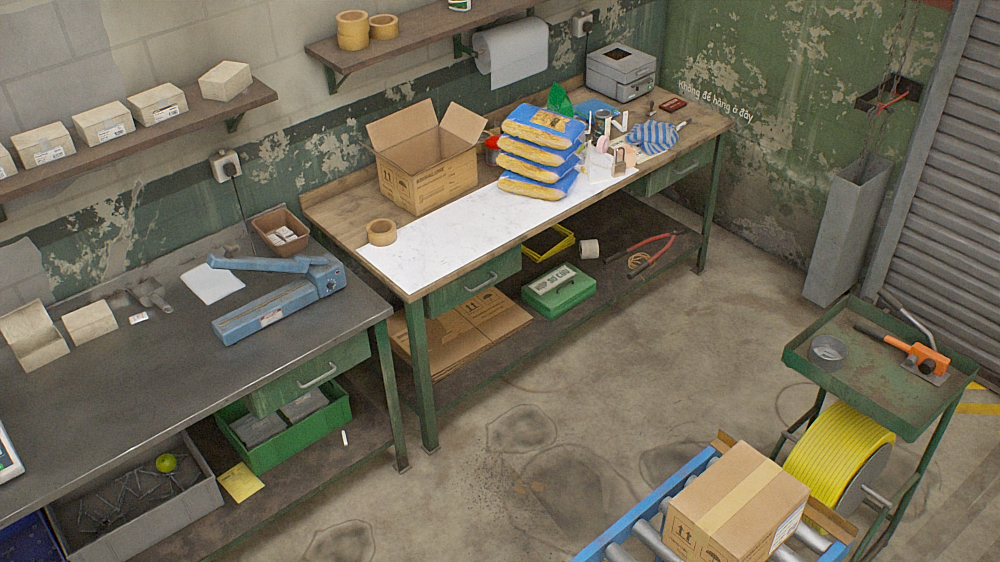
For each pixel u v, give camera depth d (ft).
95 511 9.066
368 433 9.986
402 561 9.381
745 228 13.672
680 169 11.269
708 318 12.354
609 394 11.247
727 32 12.232
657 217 13.232
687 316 12.399
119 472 9.443
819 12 10.948
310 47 8.994
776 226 13.142
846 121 11.356
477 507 9.914
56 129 7.335
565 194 10.161
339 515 9.872
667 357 11.755
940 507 9.720
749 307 12.517
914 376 7.733
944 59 9.668
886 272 11.595
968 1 9.172
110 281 8.805
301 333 8.390
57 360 8.172
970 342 11.194
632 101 11.972
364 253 9.358
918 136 10.345
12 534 8.878
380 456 10.537
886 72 9.911
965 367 7.702
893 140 10.936
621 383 11.396
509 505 9.925
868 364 7.869
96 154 7.374
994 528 9.476
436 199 9.978
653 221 13.152
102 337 8.415
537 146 9.773
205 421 10.190
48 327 8.281
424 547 9.514
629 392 11.265
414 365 9.648
